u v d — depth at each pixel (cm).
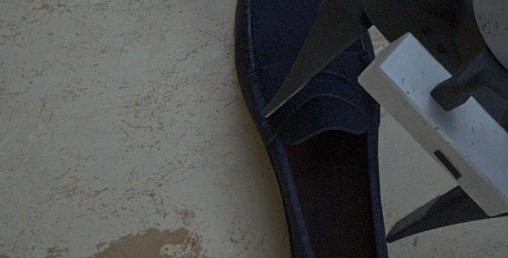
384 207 81.2
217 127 81.8
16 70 82.2
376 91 56.9
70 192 81.4
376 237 74.3
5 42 82.4
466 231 81.0
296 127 74.6
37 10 82.6
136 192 81.4
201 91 82.0
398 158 81.5
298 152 79.6
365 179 79.0
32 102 82.0
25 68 82.2
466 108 56.1
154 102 82.0
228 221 81.2
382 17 63.6
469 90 52.6
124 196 81.4
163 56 82.3
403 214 81.2
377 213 74.8
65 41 82.4
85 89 82.1
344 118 73.9
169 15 82.5
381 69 55.3
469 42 60.4
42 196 81.4
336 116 73.6
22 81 82.1
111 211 81.3
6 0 82.7
